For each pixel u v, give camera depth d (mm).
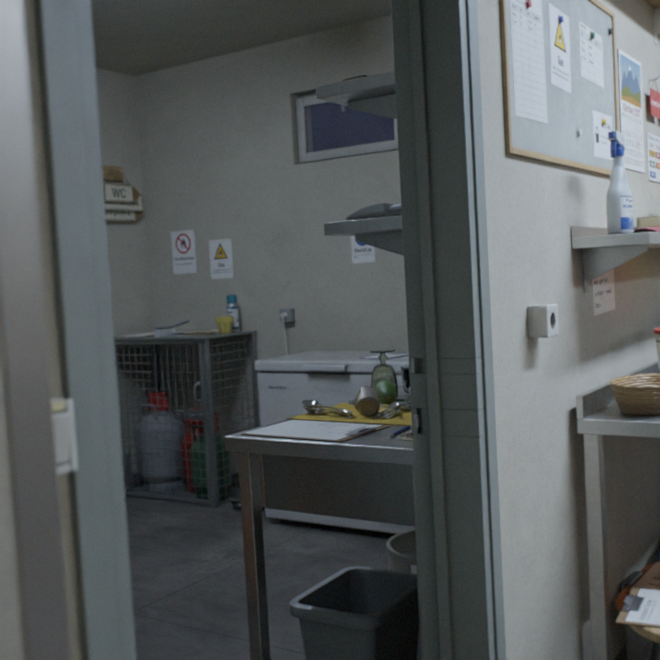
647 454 2980
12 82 717
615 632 2651
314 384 4372
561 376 2289
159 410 5483
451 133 1837
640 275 2936
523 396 2072
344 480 2259
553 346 2243
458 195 1839
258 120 5200
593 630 2351
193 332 5100
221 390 5489
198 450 5107
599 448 2308
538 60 2164
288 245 5153
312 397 4384
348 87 2056
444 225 1862
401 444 2100
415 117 1866
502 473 1964
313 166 5014
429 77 1854
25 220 725
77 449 971
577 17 2415
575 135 2388
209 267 5495
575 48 2398
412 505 2155
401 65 1887
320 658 2392
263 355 5317
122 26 4615
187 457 5341
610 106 2659
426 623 1962
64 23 964
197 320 5584
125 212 5570
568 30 2351
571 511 2339
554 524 2232
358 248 4890
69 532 973
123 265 5604
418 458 1940
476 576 1885
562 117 2304
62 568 752
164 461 5418
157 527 4673
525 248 2095
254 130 5222
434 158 1862
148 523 4762
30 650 724
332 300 5015
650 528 2999
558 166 2291
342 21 4744
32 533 727
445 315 1877
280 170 5142
